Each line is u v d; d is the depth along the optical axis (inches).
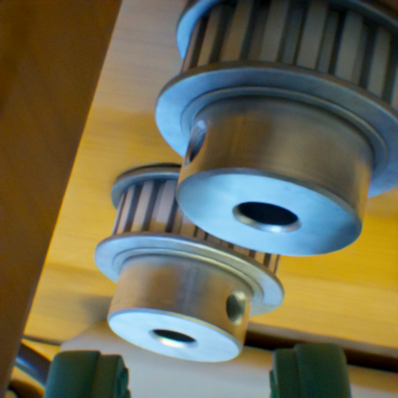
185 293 7.94
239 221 6.18
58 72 3.60
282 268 9.49
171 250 8.00
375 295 9.58
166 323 8.05
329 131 5.77
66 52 3.65
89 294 11.18
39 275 3.73
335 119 5.81
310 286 9.71
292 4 5.90
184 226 8.00
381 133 5.92
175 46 6.74
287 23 5.85
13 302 3.53
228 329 8.02
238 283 8.16
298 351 6.85
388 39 5.97
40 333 12.78
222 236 6.42
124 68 7.10
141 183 8.36
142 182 8.34
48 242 3.77
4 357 3.52
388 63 6.03
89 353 6.93
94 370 6.79
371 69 5.84
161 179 8.23
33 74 3.38
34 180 3.54
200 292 7.96
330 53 5.82
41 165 3.58
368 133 5.91
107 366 6.83
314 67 5.71
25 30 3.26
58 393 6.60
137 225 8.14
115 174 8.54
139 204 8.23
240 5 5.97
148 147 8.01
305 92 5.72
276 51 5.75
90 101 3.99
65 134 3.77
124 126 7.80
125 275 8.23
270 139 5.69
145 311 7.94
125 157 8.24
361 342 10.71
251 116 5.77
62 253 10.31
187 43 6.51
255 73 5.66
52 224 3.79
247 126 5.76
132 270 8.17
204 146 5.86
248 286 8.27
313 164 5.68
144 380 10.67
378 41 5.91
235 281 8.14
